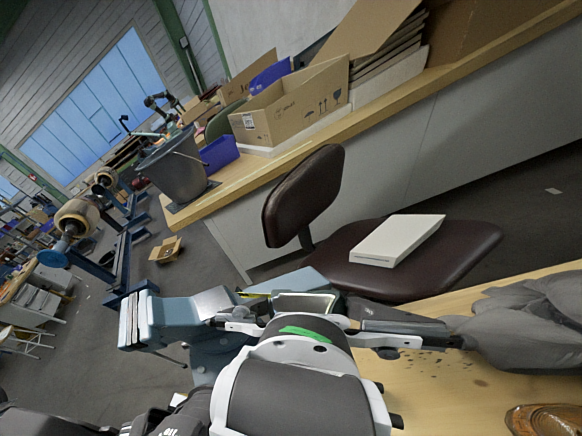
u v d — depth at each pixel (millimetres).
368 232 760
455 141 798
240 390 85
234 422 80
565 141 839
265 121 765
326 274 746
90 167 5991
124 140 5520
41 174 5993
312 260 814
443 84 623
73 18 3839
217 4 2739
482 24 553
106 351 1891
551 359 180
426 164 865
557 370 191
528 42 565
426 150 817
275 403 77
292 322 142
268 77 1650
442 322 136
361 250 662
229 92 2064
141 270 2571
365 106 721
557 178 940
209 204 887
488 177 1101
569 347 174
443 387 234
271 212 621
